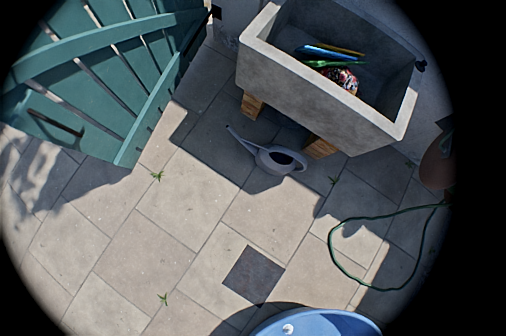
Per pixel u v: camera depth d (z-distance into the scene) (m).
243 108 1.190
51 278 1.078
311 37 0.894
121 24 0.590
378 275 1.088
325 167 1.207
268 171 1.135
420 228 1.134
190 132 1.249
